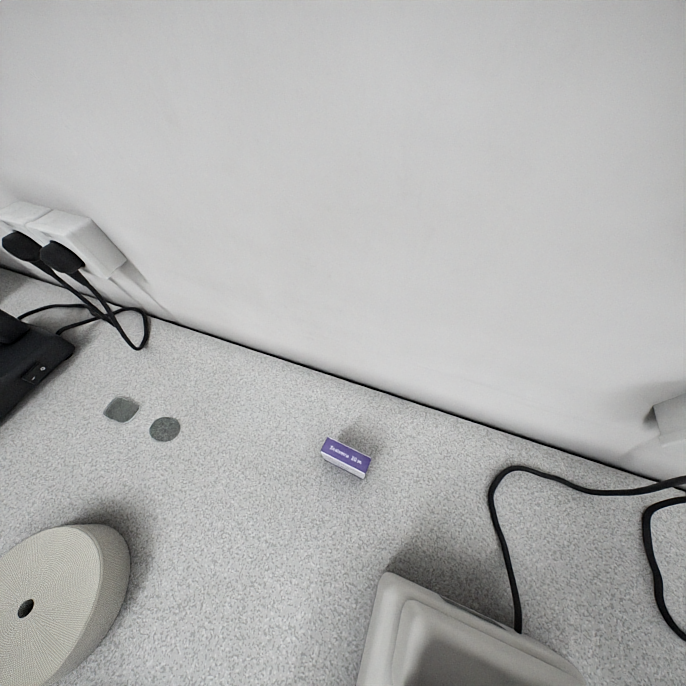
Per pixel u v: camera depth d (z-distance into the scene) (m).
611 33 0.103
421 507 0.337
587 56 0.109
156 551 0.318
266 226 0.244
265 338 0.440
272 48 0.142
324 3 0.123
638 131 0.120
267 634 0.278
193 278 0.365
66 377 0.451
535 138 0.134
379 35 0.125
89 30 0.166
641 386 0.240
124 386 0.439
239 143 0.190
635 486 0.345
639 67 0.107
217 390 0.432
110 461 0.375
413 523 0.328
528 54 0.114
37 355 0.424
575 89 0.117
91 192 0.293
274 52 0.143
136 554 0.317
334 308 0.307
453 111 0.137
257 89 0.159
